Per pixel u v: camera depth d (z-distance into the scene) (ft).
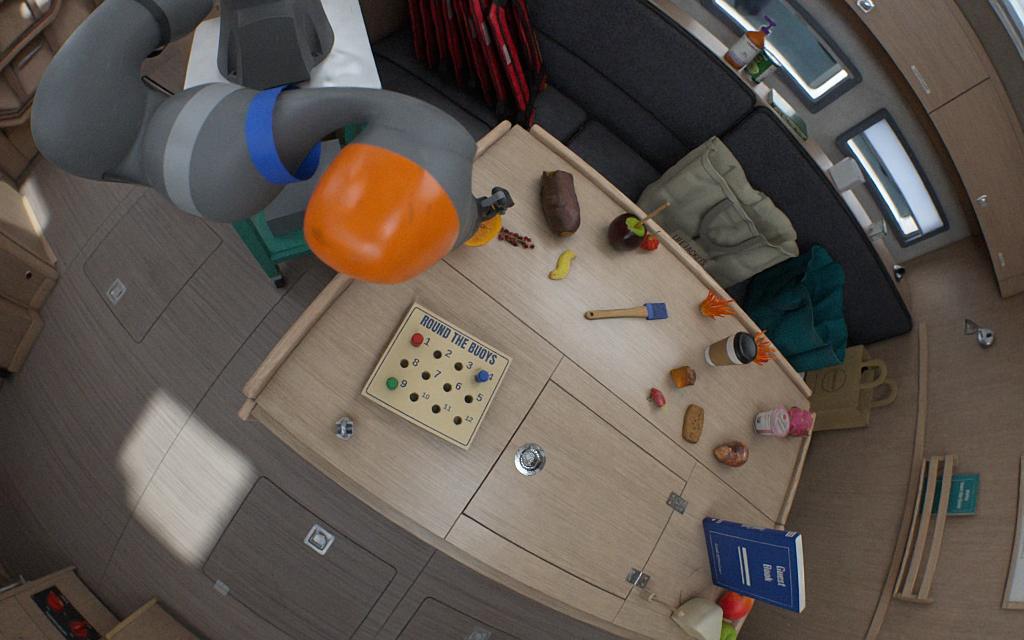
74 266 2.751
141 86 0.745
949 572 1.583
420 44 3.079
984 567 1.269
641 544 2.047
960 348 2.617
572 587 1.852
